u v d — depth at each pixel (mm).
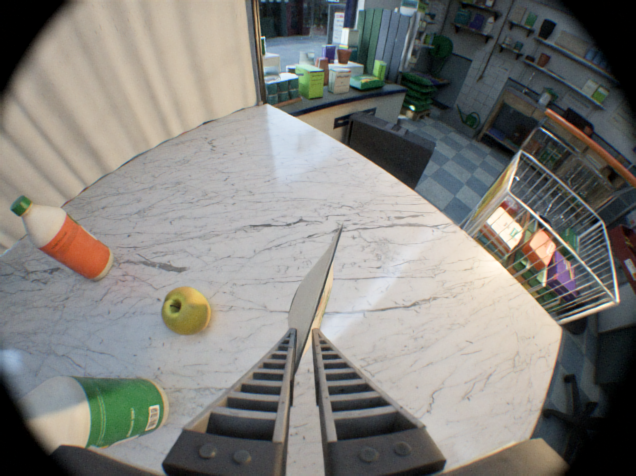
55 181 394
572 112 1307
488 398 238
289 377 74
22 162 285
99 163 492
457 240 425
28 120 251
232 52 567
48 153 341
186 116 623
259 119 703
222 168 531
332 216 446
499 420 212
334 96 1218
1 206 276
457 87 2471
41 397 75
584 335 852
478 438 202
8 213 301
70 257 248
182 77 519
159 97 508
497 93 2042
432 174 1748
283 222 432
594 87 935
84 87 326
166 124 591
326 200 471
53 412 75
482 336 302
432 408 241
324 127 1295
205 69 545
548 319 308
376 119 1275
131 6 267
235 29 503
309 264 381
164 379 248
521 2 1057
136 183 501
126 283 332
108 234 395
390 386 265
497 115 2234
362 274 373
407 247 409
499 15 1351
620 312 715
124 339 272
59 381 100
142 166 549
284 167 535
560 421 570
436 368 277
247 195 473
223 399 56
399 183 521
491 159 2097
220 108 692
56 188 410
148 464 166
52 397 83
